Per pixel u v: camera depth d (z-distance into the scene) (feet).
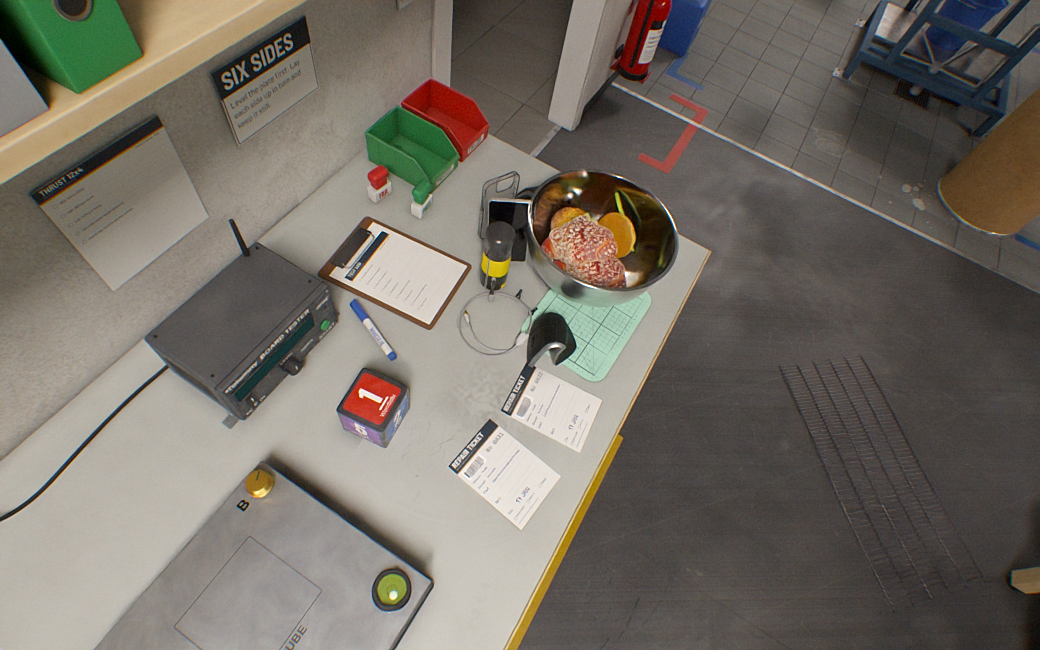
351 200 3.658
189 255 3.002
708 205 8.201
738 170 8.687
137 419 2.765
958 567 5.887
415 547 2.629
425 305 3.302
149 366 2.911
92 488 2.580
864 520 6.012
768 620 5.376
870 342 7.280
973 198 8.454
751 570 5.597
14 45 1.269
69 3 1.185
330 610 2.276
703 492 5.948
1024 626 5.661
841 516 6.010
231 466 2.709
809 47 10.806
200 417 2.810
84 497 2.557
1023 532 6.187
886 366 7.115
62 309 2.496
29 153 1.240
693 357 6.808
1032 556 6.056
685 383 6.606
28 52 1.260
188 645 2.156
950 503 6.253
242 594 2.266
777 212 8.314
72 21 1.205
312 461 2.770
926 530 6.053
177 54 1.427
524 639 5.028
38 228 2.220
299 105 3.158
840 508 6.055
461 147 3.854
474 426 2.972
